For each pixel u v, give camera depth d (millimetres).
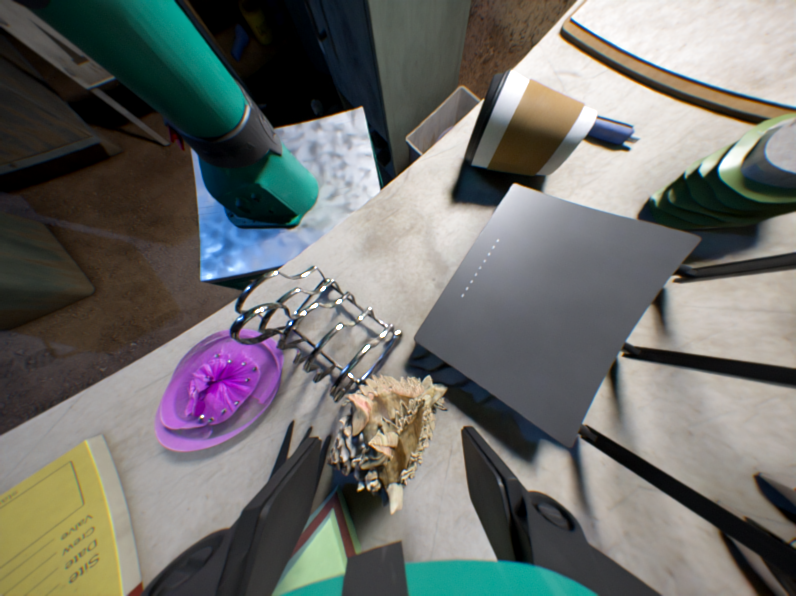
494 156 206
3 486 223
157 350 239
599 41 250
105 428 225
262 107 1353
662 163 218
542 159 198
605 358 156
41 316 1156
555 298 166
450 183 244
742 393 175
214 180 349
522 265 176
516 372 158
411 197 246
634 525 164
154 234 1224
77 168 1340
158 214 1252
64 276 1138
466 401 189
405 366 202
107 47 228
